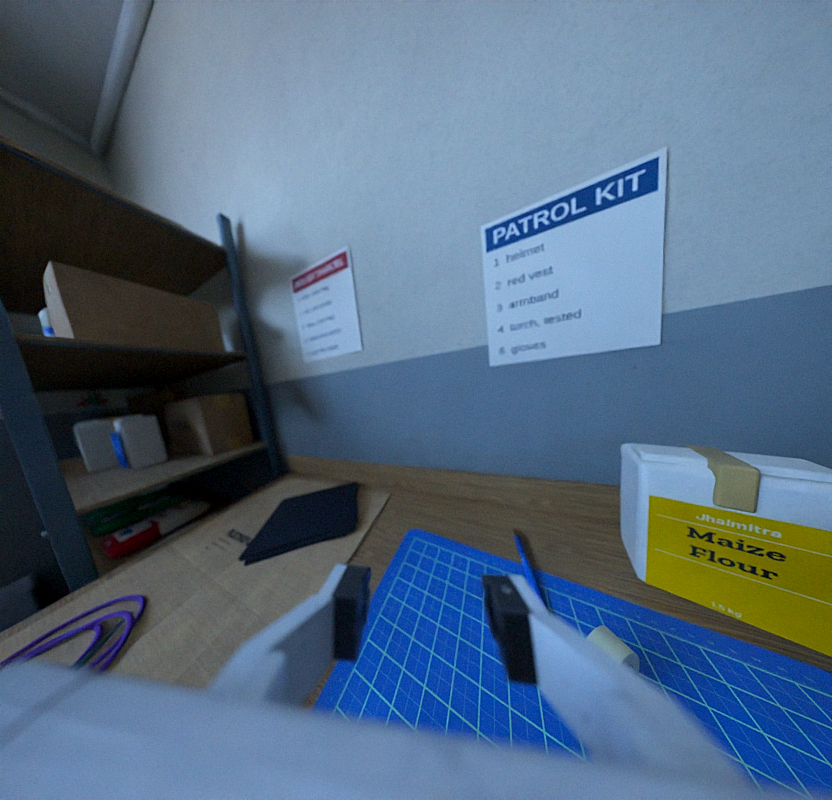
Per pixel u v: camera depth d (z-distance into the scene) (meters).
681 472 0.200
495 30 0.315
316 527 0.382
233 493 1.035
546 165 0.316
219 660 0.210
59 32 0.730
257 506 0.506
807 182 0.223
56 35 0.735
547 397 0.365
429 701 0.167
